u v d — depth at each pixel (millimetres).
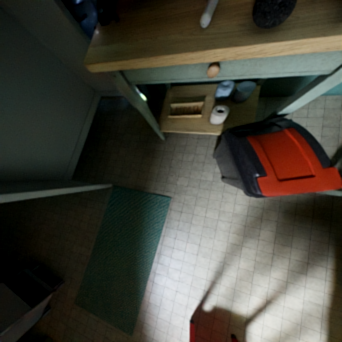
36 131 661
